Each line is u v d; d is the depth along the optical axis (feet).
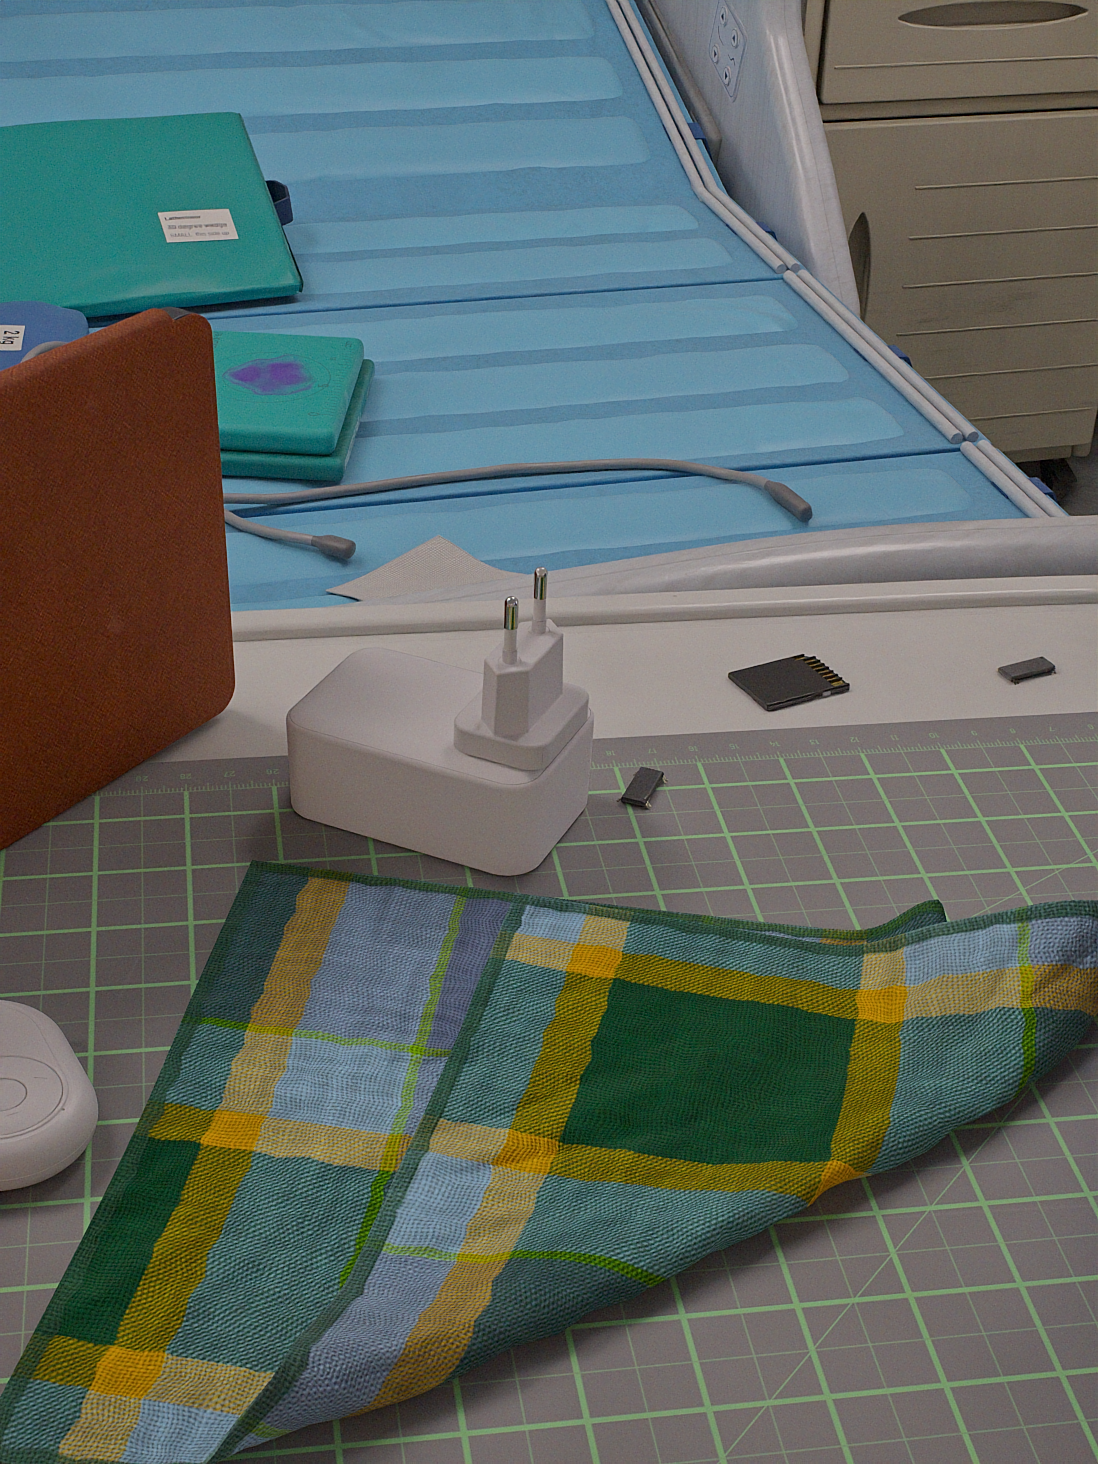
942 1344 1.549
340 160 6.771
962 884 2.020
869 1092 1.747
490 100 7.094
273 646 2.374
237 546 4.748
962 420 5.434
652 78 7.248
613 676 2.333
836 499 5.053
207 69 7.005
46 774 2.027
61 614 1.979
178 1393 1.482
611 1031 1.813
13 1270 1.577
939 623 2.457
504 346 5.792
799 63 6.882
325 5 7.313
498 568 4.749
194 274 5.926
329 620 2.400
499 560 4.780
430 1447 1.457
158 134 6.177
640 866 2.027
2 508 1.877
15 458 1.872
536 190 6.827
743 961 1.899
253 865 1.999
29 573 1.928
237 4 7.272
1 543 1.888
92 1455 1.436
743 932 1.934
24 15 7.075
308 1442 1.457
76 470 1.939
